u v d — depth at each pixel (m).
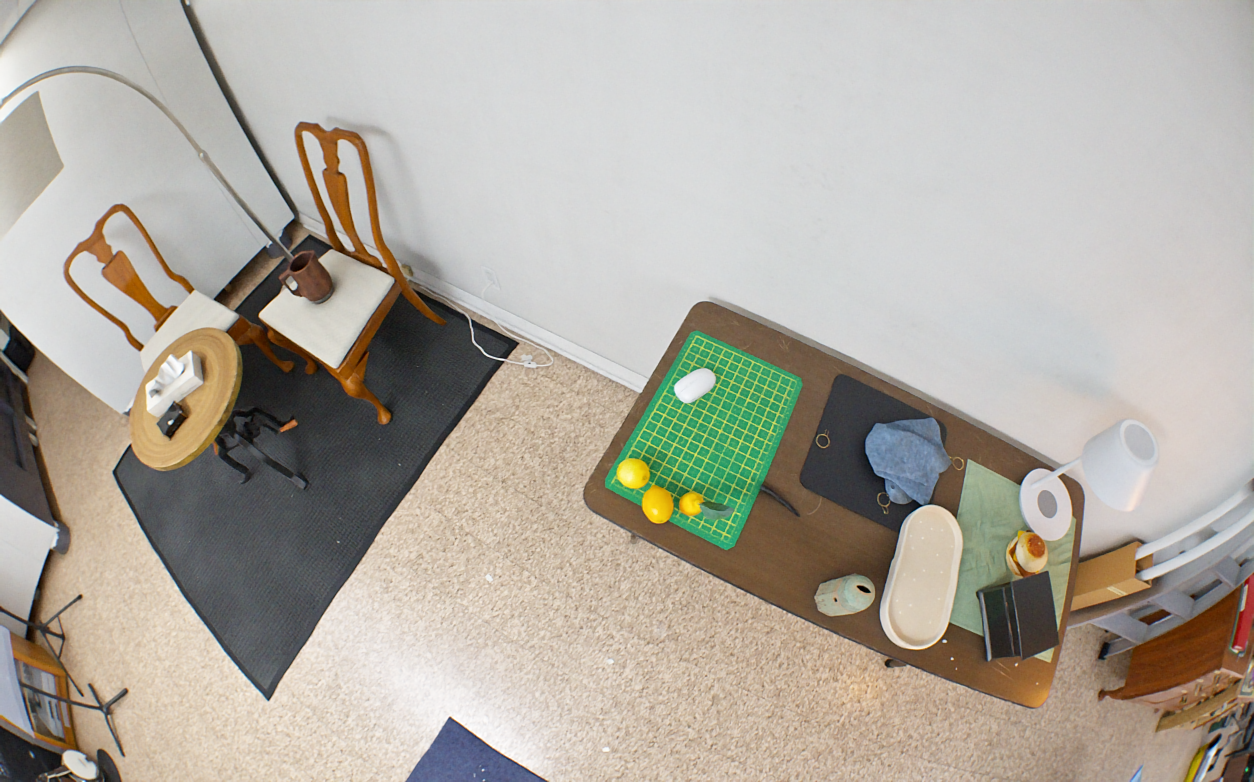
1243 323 0.378
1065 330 0.742
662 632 1.472
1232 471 0.530
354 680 1.366
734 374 1.121
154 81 1.311
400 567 1.584
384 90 1.259
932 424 1.012
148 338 1.814
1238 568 0.500
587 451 1.811
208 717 1.207
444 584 1.557
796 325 1.202
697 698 1.355
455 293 2.143
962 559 0.868
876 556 0.892
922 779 1.118
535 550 1.623
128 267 1.406
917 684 1.309
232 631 1.406
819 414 1.064
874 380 1.104
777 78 0.733
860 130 0.726
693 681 1.385
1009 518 0.902
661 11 0.732
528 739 1.292
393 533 1.648
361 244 1.670
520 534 1.652
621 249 1.334
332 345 1.530
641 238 1.255
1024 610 0.685
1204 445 0.597
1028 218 0.647
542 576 1.576
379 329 2.118
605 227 1.293
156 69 1.288
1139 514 0.888
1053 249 0.652
